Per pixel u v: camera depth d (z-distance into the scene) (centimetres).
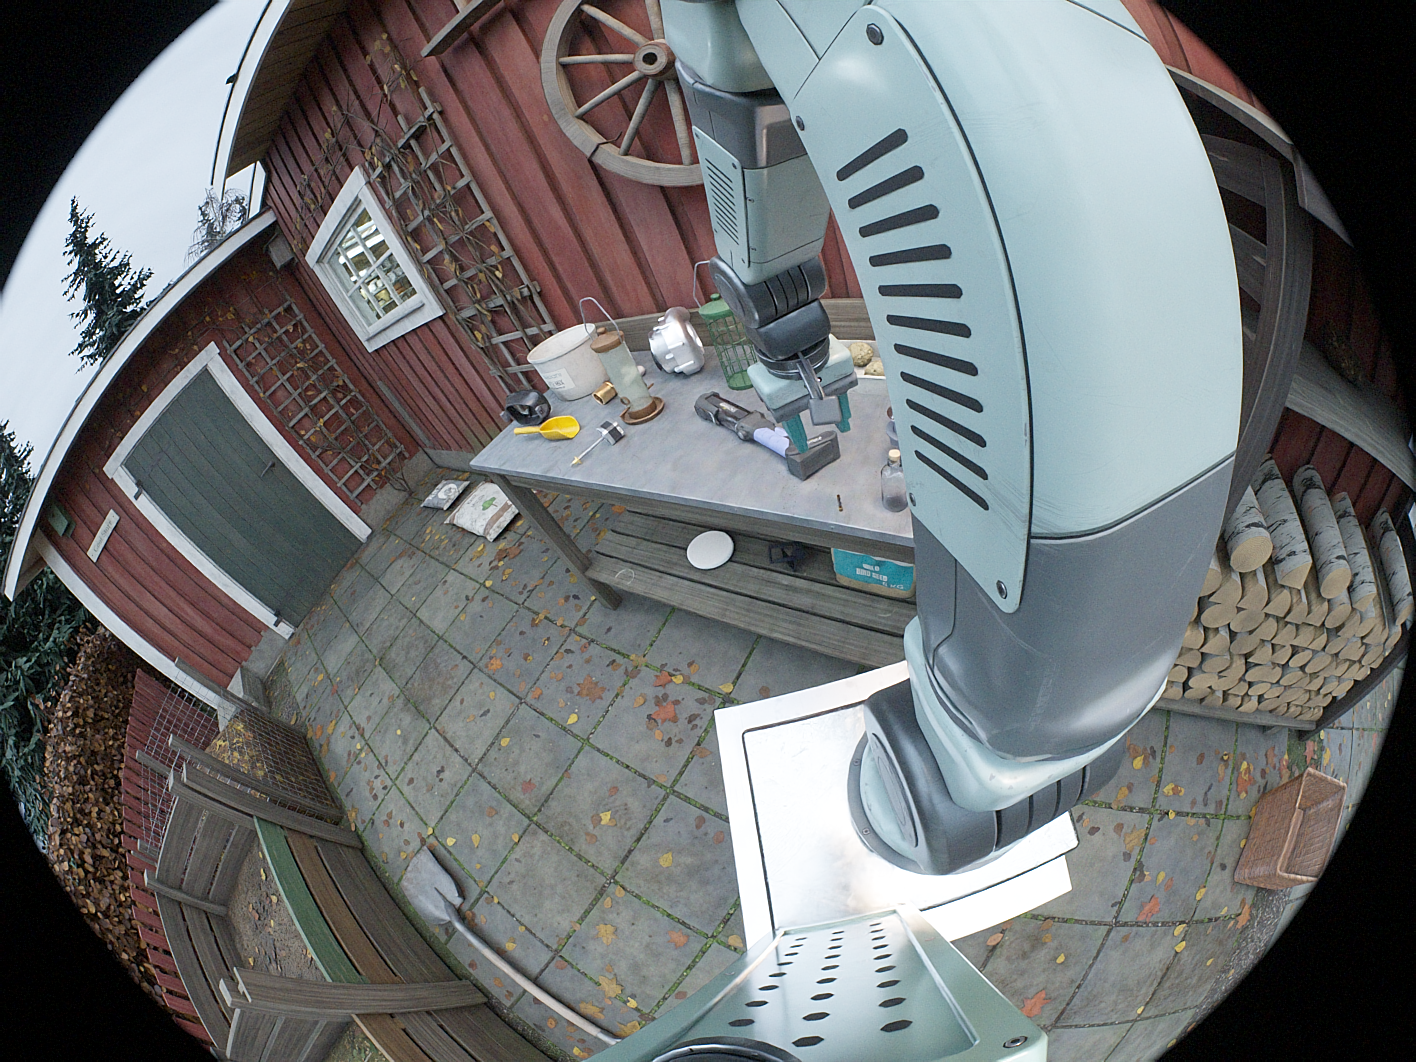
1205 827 40.6
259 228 142.4
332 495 272.4
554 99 64.4
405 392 257.1
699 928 86.3
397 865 116.3
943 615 11.6
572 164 86.0
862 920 21.5
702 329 114.2
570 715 147.6
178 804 58.3
